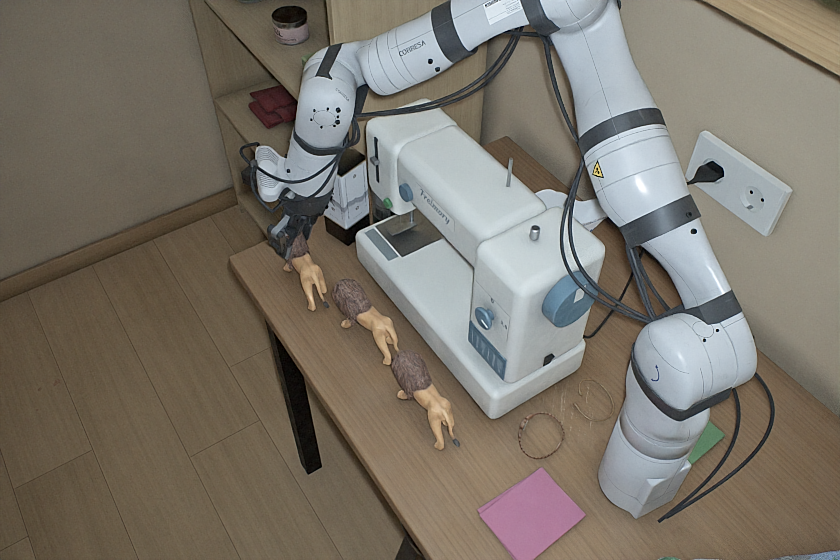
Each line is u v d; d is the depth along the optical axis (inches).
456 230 38.17
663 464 34.34
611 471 37.26
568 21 31.57
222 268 88.67
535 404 42.71
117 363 79.69
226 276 87.84
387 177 42.36
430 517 38.29
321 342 45.57
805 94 36.51
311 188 41.23
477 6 32.24
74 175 80.85
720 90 40.70
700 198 45.33
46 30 69.76
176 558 66.02
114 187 84.61
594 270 36.41
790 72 36.69
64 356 80.28
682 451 33.61
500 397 39.95
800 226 40.02
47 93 73.55
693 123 43.31
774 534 37.73
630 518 38.27
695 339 29.34
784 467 40.15
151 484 70.62
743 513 38.45
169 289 86.51
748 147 40.72
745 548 37.26
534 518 38.03
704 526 38.00
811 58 27.75
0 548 66.58
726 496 39.06
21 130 74.44
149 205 88.87
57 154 78.21
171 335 82.15
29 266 84.91
